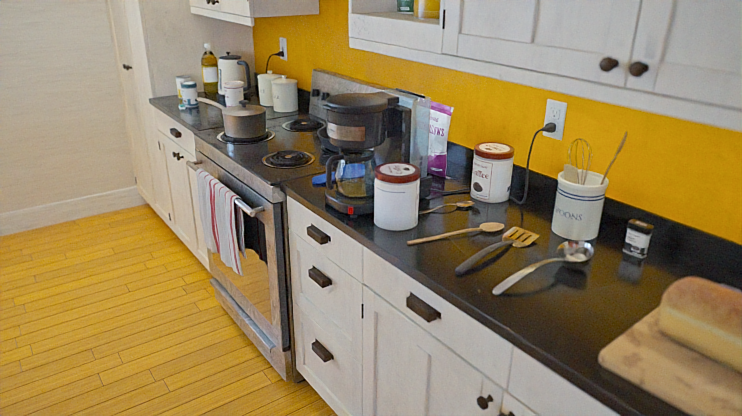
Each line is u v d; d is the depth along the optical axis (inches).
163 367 94.74
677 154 56.22
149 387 90.30
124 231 141.69
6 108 131.30
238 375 93.04
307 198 70.24
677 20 40.61
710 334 39.99
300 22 110.15
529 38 50.84
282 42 117.54
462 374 53.41
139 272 123.28
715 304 39.69
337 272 69.44
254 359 96.78
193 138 103.83
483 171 68.26
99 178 148.71
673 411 37.39
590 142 63.92
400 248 58.25
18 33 127.87
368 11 73.63
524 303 49.06
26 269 124.22
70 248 133.23
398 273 58.38
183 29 119.54
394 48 66.87
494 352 48.93
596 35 45.97
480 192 69.46
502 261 55.87
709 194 54.59
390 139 66.53
